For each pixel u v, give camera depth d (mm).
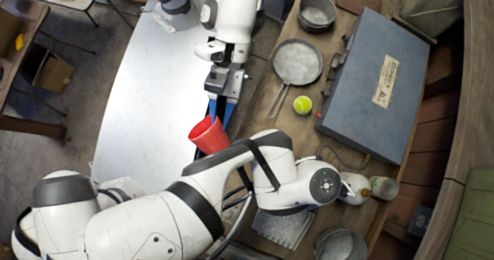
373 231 715
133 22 1726
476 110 240
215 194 314
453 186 229
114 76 1670
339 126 675
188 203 280
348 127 675
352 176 645
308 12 855
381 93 686
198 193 295
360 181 614
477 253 165
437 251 219
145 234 226
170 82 867
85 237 210
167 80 868
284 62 829
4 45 897
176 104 856
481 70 247
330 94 742
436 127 720
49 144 1611
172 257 241
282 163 433
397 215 757
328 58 832
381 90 687
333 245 750
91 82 1668
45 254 204
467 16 269
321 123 687
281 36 844
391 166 782
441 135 677
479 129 237
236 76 545
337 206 769
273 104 813
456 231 212
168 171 827
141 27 899
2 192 1558
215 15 485
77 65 1691
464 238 194
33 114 1646
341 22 851
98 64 1686
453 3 507
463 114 246
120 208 242
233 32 472
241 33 478
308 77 822
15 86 1687
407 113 678
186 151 835
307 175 408
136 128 847
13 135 1626
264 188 435
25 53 936
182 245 251
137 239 218
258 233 737
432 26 649
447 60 748
